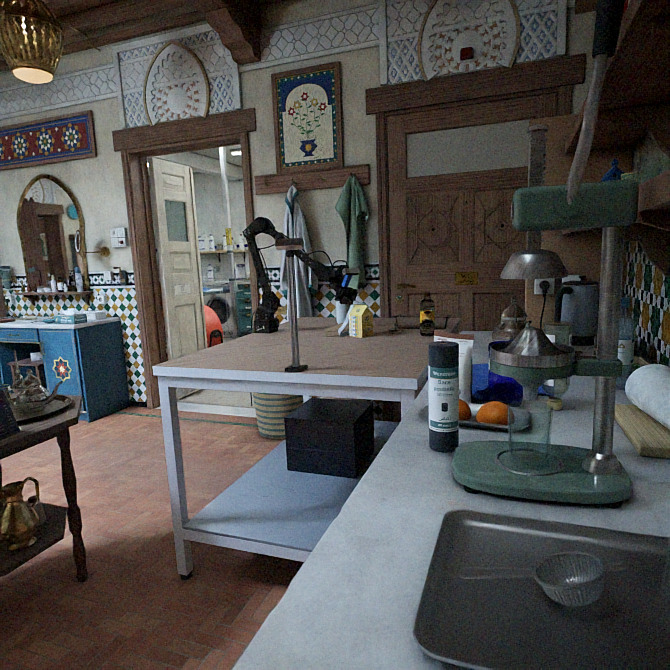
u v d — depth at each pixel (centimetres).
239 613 174.1
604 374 68.0
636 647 42.3
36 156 421.1
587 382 125.4
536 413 103.6
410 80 305.1
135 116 379.4
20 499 171.9
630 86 111.2
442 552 55.8
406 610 48.1
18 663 155.8
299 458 231.1
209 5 293.3
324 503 201.9
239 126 349.7
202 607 177.8
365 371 157.9
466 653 42.5
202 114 357.5
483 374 137.1
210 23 306.5
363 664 42.0
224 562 203.6
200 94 355.3
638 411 97.0
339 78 318.5
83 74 389.6
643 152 165.1
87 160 404.1
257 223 237.8
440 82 298.3
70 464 187.4
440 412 84.1
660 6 74.0
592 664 40.8
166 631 166.8
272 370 164.7
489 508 66.4
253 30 326.1
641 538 56.1
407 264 326.0
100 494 268.4
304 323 277.5
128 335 420.2
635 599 48.1
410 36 300.2
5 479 292.5
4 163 435.4
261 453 315.8
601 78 56.1
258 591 184.9
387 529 62.4
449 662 40.3
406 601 49.4
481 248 308.2
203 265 856.8
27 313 458.7
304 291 346.2
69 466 187.1
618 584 50.3
